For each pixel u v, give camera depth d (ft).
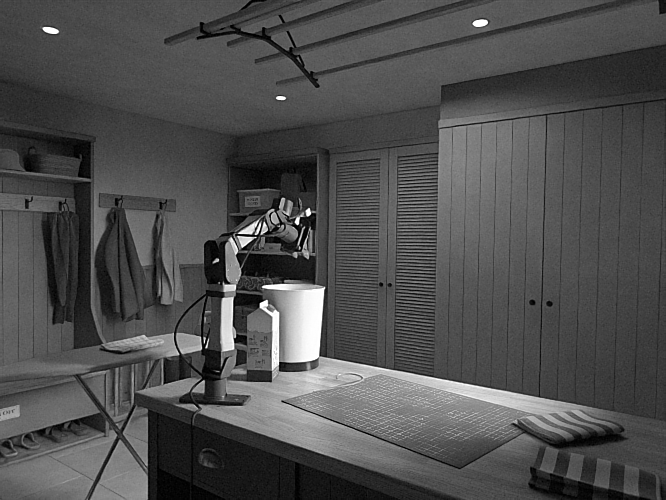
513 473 3.422
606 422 4.196
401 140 12.614
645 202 8.449
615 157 8.701
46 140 11.567
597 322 8.904
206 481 4.621
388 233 12.905
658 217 8.343
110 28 8.015
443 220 10.602
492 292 10.007
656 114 8.338
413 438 3.986
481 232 10.121
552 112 9.271
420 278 12.407
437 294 10.707
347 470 3.549
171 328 14.507
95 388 11.286
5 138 10.931
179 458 4.854
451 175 10.484
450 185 10.498
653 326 8.407
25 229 11.304
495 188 9.949
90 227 11.731
